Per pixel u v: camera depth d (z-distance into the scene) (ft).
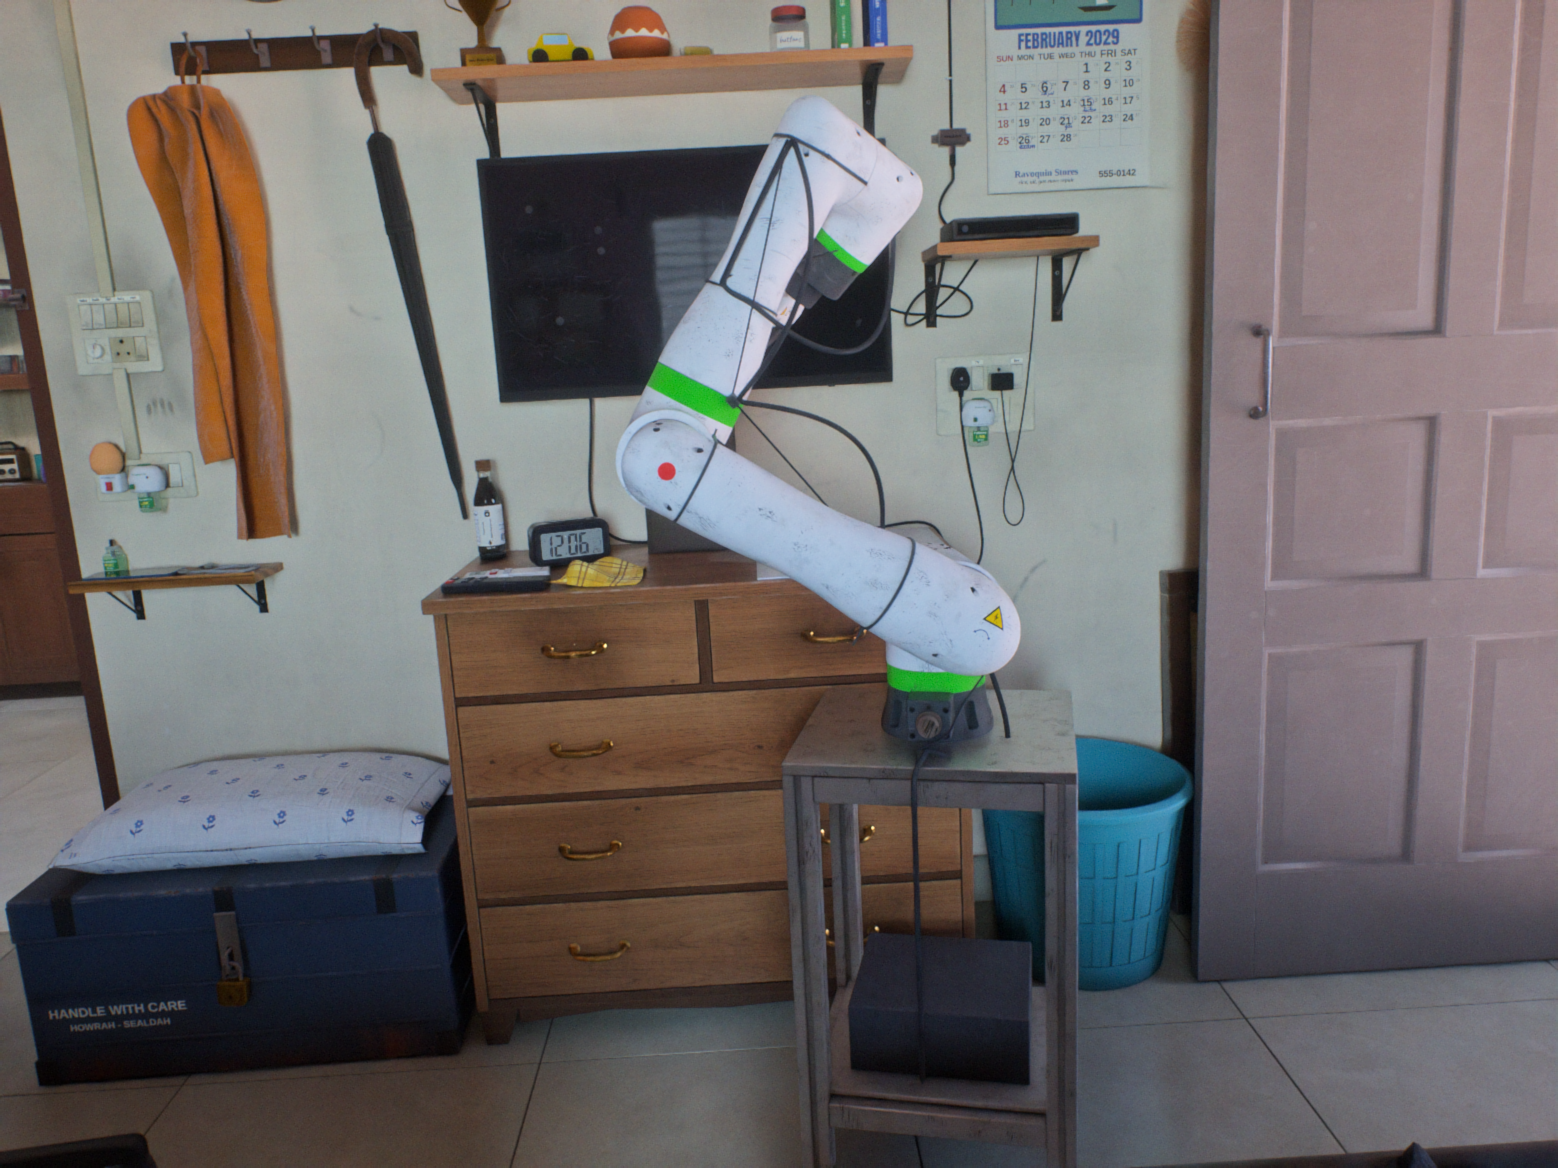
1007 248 6.570
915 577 4.433
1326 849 6.772
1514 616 6.500
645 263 6.942
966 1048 5.305
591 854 6.282
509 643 6.179
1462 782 6.689
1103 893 6.687
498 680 6.218
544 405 7.348
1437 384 6.233
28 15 6.824
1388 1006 6.584
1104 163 7.104
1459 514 6.377
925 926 6.567
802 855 5.076
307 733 7.729
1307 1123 5.663
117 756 7.725
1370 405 6.245
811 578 4.465
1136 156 7.101
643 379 7.076
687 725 6.296
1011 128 7.053
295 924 6.375
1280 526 6.392
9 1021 7.188
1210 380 6.202
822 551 4.406
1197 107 7.101
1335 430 6.298
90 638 7.567
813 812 5.001
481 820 6.371
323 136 6.999
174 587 7.055
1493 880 6.815
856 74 6.727
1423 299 6.165
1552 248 6.123
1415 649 6.557
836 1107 5.277
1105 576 7.664
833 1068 5.480
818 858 5.123
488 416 7.352
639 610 6.163
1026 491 7.539
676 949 6.553
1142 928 6.827
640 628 6.183
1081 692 7.818
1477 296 6.147
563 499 7.468
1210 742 6.597
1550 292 6.168
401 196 6.928
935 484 7.514
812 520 4.410
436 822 7.041
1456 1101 5.764
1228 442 6.263
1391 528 6.397
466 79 6.354
